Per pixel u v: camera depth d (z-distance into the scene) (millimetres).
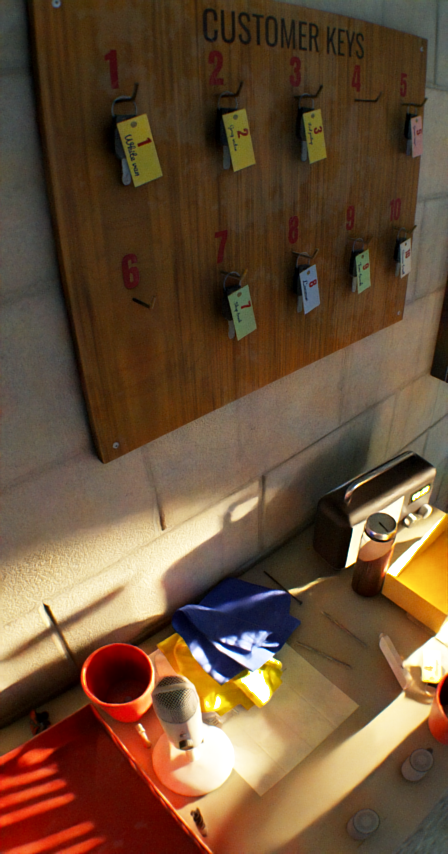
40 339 482
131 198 461
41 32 328
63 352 506
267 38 465
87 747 652
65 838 532
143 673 728
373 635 815
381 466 898
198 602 889
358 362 901
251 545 924
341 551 880
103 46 367
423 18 623
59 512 590
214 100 466
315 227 650
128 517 676
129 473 643
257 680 735
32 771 611
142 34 383
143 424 600
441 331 1069
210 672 726
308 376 814
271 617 836
